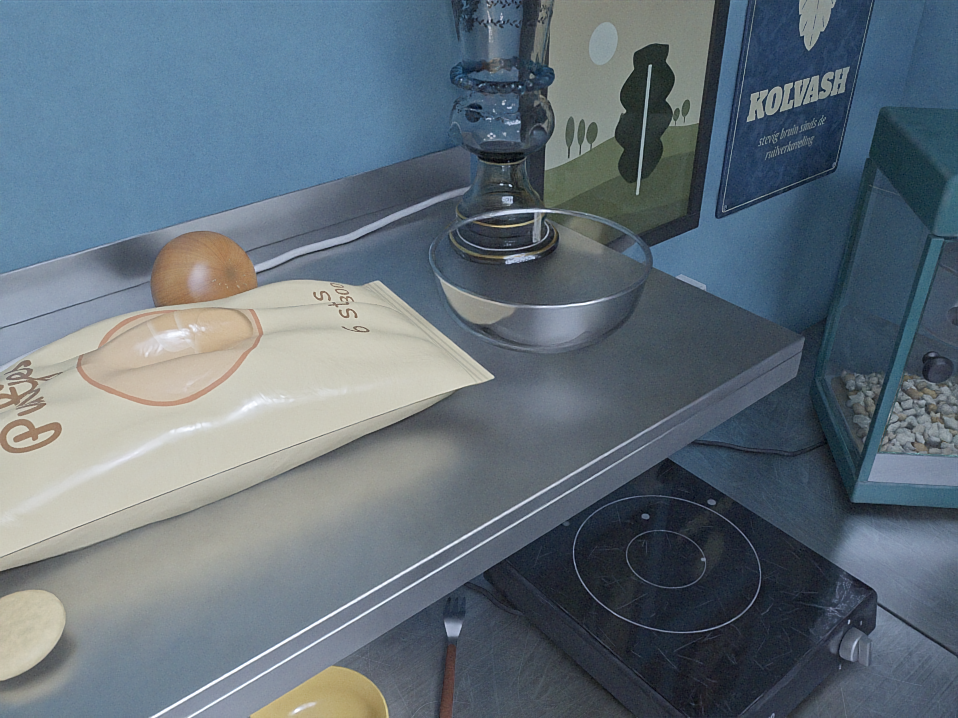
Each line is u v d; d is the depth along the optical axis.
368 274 0.680
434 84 0.774
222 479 0.449
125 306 0.638
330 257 0.706
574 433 0.508
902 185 0.986
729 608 0.896
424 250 0.717
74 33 0.567
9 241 0.596
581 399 0.537
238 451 0.447
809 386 1.352
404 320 0.543
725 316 0.624
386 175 0.775
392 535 0.438
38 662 0.371
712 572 0.938
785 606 0.897
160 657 0.374
